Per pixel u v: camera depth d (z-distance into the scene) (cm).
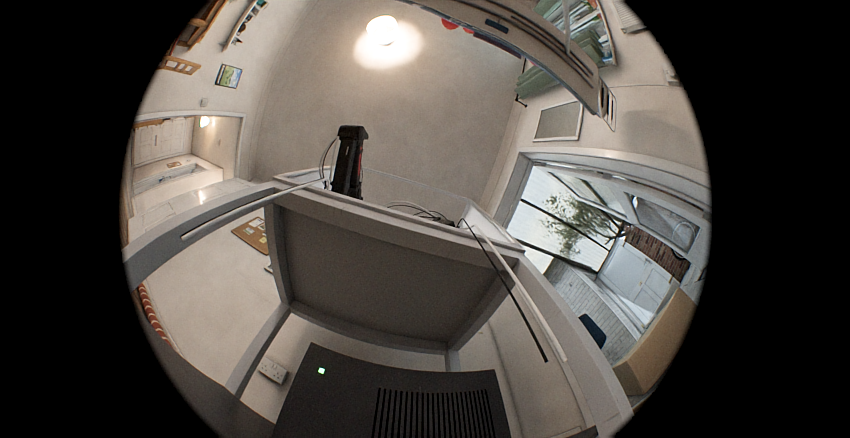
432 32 133.5
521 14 24.2
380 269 48.7
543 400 33.1
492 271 48.5
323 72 152.0
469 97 165.6
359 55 146.3
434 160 192.9
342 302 54.9
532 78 101.3
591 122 59.5
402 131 182.3
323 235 45.6
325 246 46.8
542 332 65.5
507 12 25.8
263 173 197.5
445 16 30.7
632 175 37.7
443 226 44.4
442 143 186.0
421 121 178.0
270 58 115.8
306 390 13.1
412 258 47.1
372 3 108.7
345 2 102.2
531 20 24.6
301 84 155.4
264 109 162.2
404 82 161.6
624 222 170.5
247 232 108.6
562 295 189.6
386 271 48.9
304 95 162.0
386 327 59.1
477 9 27.3
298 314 53.7
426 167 195.9
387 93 166.6
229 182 139.3
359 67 152.9
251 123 154.6
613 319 80.5
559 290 200.3
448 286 50.5
